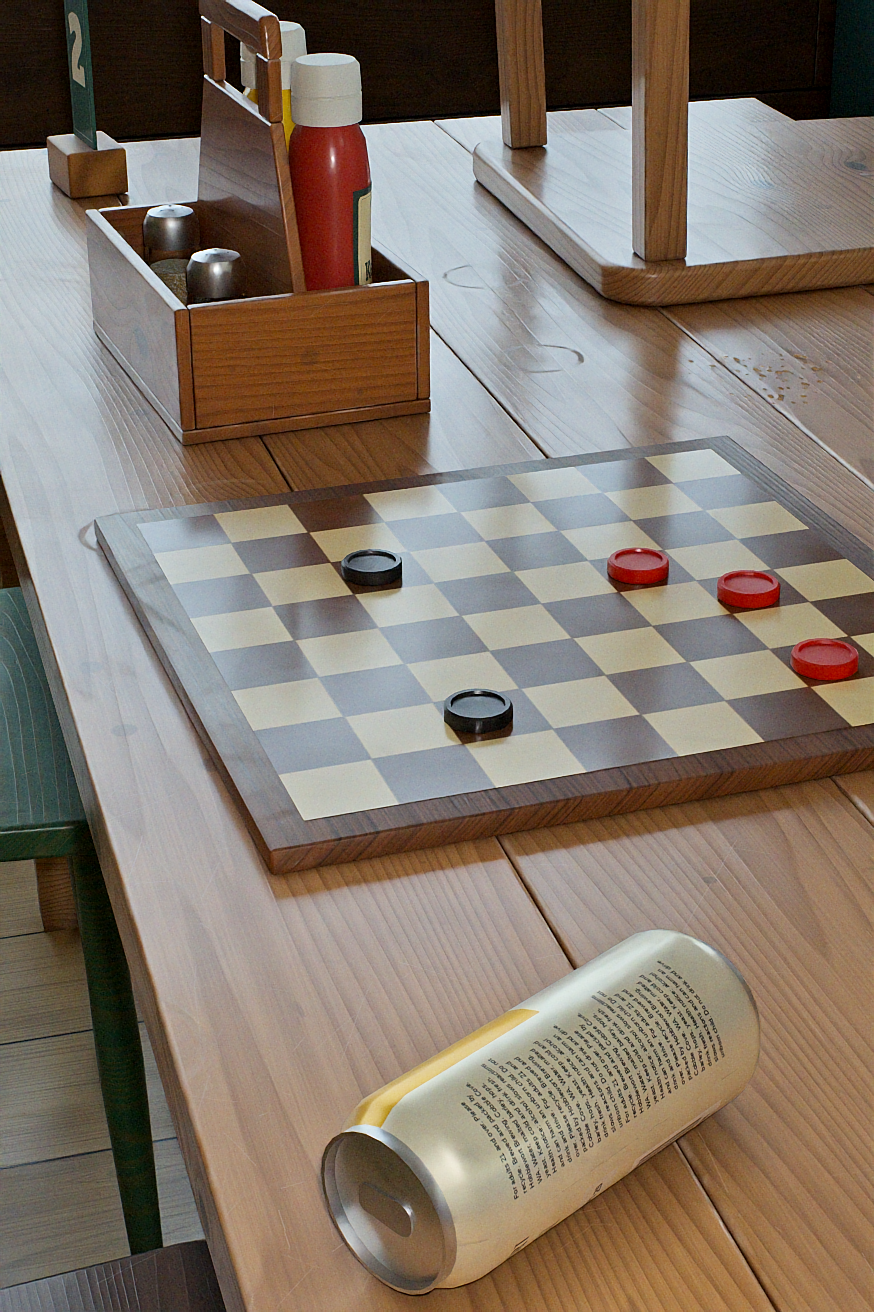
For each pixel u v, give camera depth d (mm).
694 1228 764
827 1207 773
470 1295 736
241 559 1227
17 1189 1955
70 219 1873
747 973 898
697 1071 771
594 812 1002
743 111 2193
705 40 3374
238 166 1477
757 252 1674
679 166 1626
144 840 991
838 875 962
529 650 1126
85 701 1109
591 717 1062
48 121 3172
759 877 961
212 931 927
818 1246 756
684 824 1000
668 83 1596
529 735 1047
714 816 1006
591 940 919
